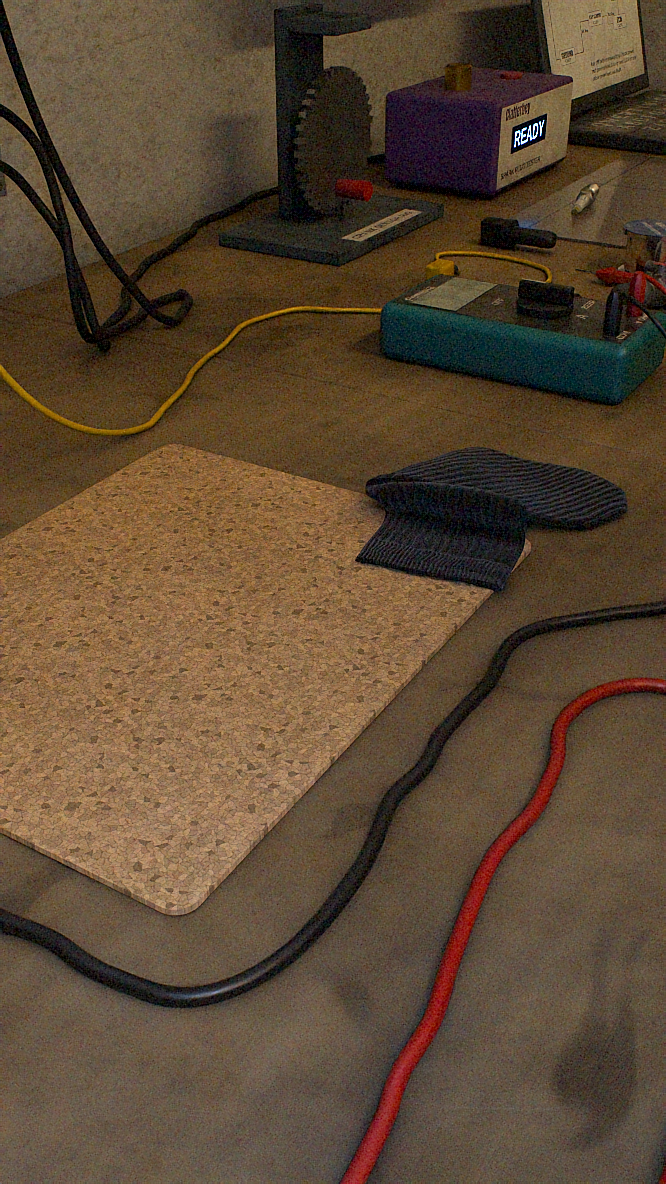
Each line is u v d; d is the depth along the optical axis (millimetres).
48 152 792
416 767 452
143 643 529
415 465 646
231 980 367
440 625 540
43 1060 350
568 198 1215
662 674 513
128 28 1017
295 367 824
